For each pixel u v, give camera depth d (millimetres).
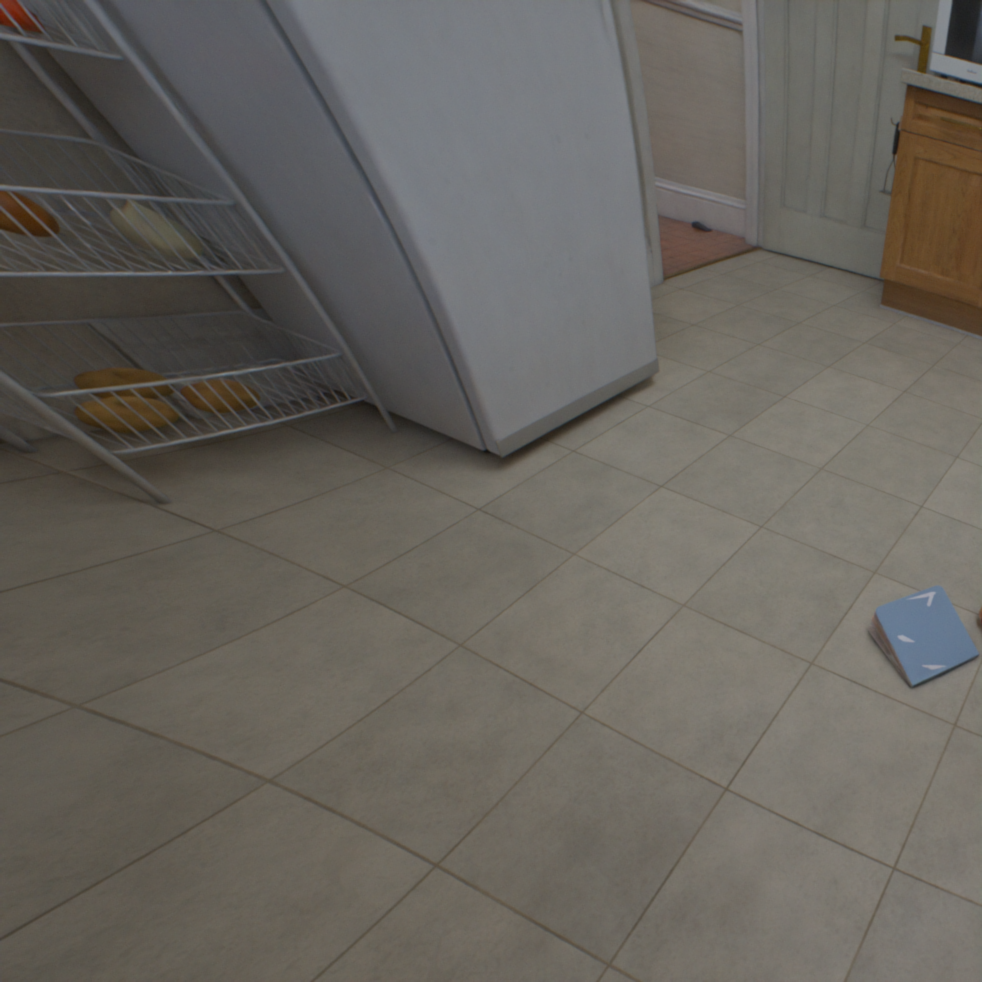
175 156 1048
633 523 1295
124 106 1015
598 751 910
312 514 1117
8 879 672
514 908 726
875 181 2567
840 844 897
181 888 681
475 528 1184
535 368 1296
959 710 1124
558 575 1144
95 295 1115
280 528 1077
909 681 1133
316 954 656
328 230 1031
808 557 1332
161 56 923
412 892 712
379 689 892
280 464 1197
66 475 1073
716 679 1059
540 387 1331
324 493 1163
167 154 1052
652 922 756
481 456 1352
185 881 686
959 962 806
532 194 1123
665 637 1098
